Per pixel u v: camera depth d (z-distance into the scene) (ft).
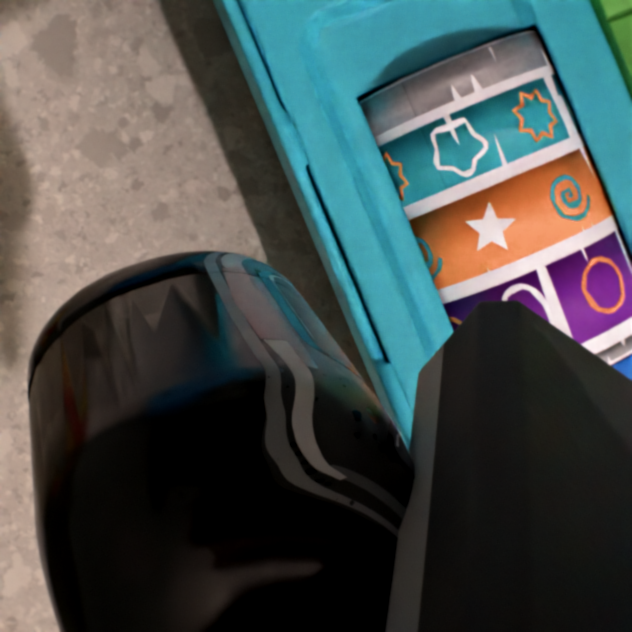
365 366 0.746
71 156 0.795
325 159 0.671
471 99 0.655
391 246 0.684
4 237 0.789
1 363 0.789
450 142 0.659
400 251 0.686
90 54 0.797
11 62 0.790
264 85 0.668
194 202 0.806
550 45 0.677
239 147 0.811
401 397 0.678
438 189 0.668
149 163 0.802
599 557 0.199
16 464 0.790
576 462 0.224
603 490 0.222
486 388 0.237
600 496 0.219
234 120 0.810
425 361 0.677
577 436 0.234
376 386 0.722
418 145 0.667
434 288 0.688
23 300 0.791
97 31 0.798
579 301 0.661
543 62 0.678
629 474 0.236
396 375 0.678
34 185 0.792
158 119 0.803
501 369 0.244
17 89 0.790
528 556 0.184
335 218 0.672
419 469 0.238
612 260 0.675
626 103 0.680
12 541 0.789
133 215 0.801
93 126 0.797
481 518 0.196
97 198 0.798
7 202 0.789
